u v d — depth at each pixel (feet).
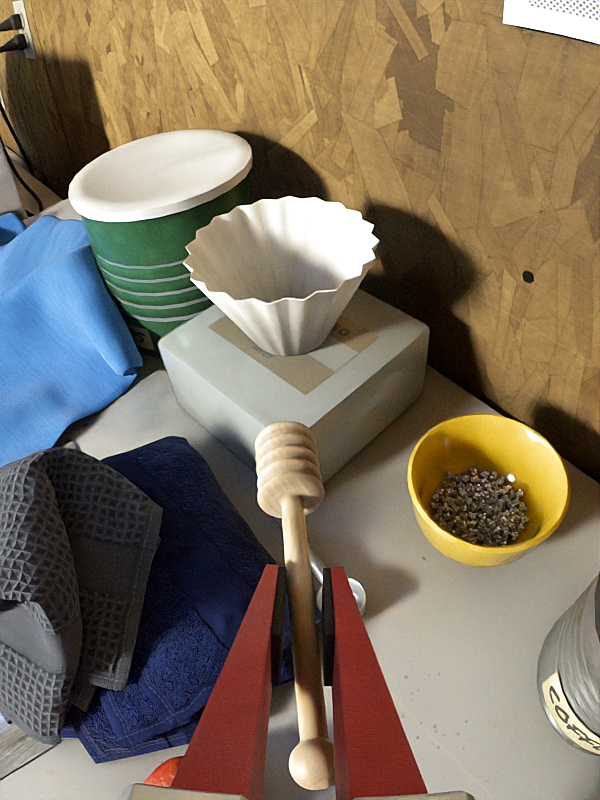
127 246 1.168
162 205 1.087
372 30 0.920
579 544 0.973
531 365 1.093
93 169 1.265
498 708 0.788
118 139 2.149
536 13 0.644
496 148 0.878
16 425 1.254
